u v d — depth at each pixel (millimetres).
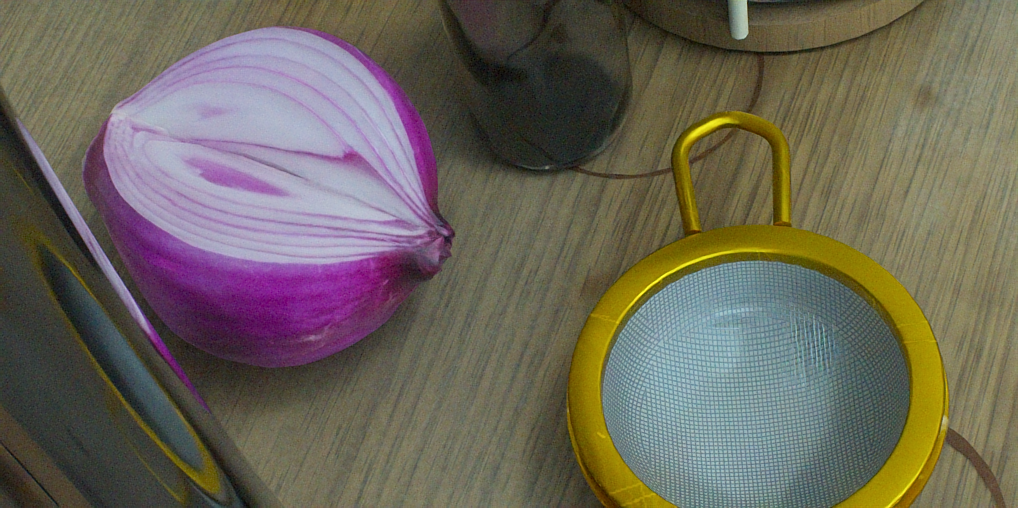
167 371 221
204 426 234
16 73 452
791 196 359
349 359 391
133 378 208
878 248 386
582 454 334
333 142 365
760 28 410
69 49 453
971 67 408
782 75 415
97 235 420
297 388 389
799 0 411
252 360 363
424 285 399
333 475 376
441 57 433
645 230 398
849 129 404
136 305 217
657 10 421
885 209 391
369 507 371
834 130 405
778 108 410
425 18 441
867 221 390
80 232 196
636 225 399
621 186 405
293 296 346
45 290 185
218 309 348
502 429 376
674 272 353
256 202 359
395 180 362
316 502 374
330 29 444
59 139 438
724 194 400
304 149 368
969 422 361
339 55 362
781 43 414
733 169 403
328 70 364
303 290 346
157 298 357
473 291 396
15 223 177
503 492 368
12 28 460
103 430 203
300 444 382
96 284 198
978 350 369
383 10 444
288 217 356
